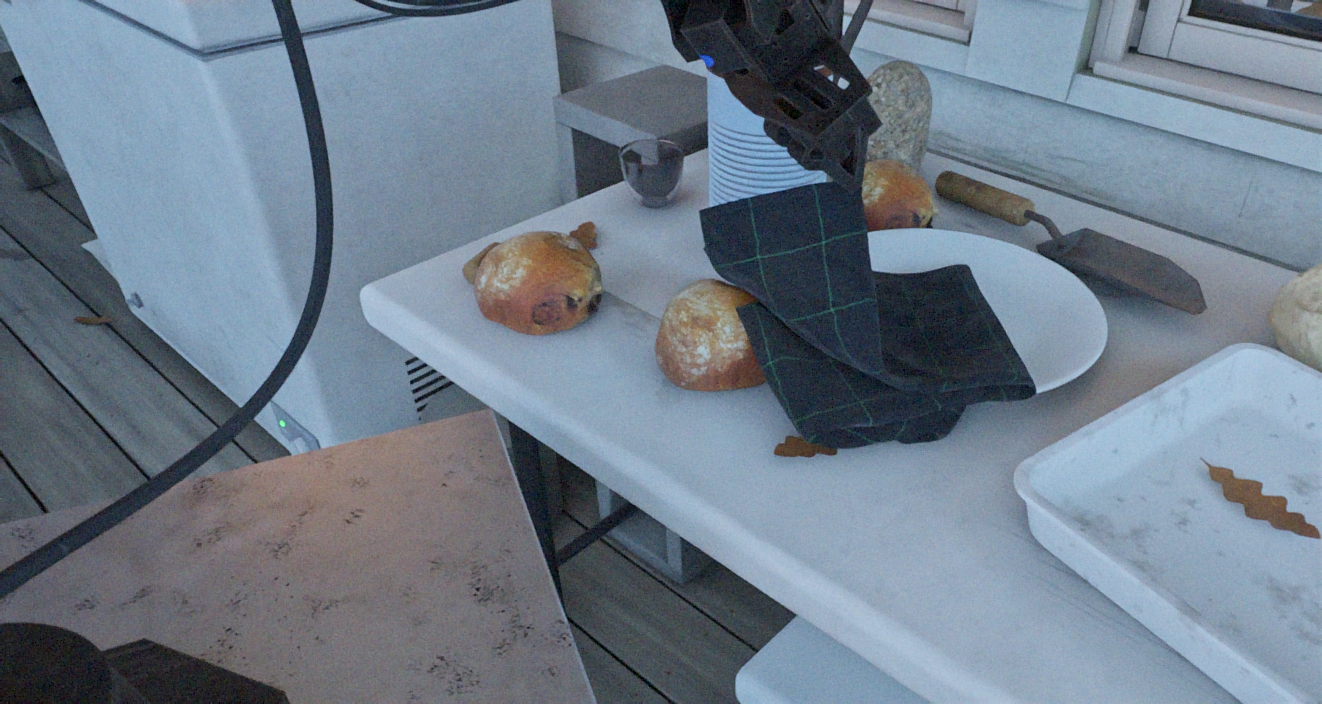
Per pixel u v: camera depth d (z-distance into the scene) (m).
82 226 2.385
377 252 1.409
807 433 0.615
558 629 0.473
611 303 0.779
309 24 1.201
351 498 0.544
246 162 1.208
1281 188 1.050
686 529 0.600
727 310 0.666
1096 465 0.602
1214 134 1.067
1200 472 0.623
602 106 1.106
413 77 1.342
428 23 1.327
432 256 1.490
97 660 0.353
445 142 1.426
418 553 0.511
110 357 1.920
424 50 1.339
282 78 1.200
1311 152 1.012
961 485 0.609
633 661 1.355
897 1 1.349
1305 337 0.704
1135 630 0.516
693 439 0.638
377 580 0.494
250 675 0.443
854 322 0.626
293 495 0.544
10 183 2.575
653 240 0.873
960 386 0.634
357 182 1.339
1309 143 1.012
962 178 0.944
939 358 0.693
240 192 1.234
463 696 0.438
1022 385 0.655
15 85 2.357
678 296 0.689
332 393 1.444
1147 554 0.560
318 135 0.375
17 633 0.362
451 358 0.721
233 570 0.496
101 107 1.478
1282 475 0.624
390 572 0.499
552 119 1.569
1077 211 0.960
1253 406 0.684
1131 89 1.115
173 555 0.503
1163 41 1.148
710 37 0.497
